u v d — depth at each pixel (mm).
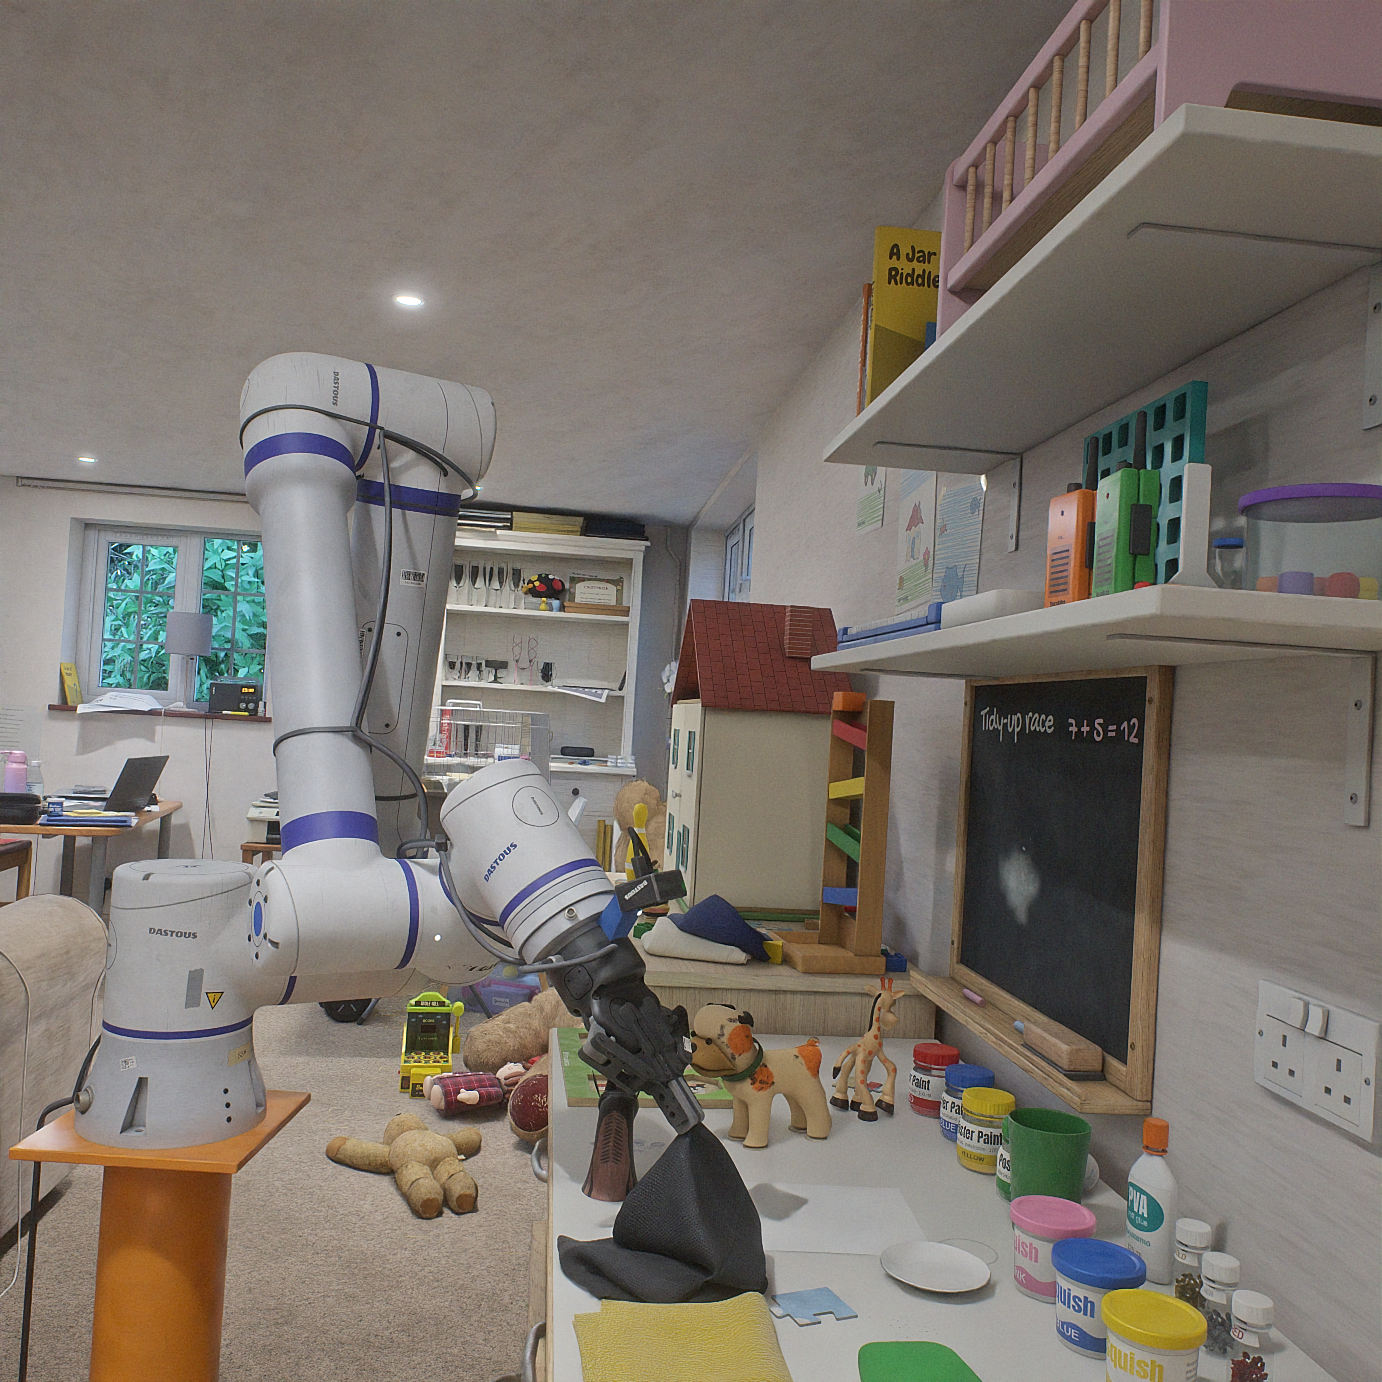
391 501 1344
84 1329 2176
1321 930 942
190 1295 1323
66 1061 2642
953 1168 1230
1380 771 886
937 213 2078
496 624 5785
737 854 2230
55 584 5592
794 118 1860
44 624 5584
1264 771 1029
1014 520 1622
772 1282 955
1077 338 1143
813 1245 1026
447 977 1144
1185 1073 1124
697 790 2226
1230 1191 1041
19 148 2127
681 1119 959
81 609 5765
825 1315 906
